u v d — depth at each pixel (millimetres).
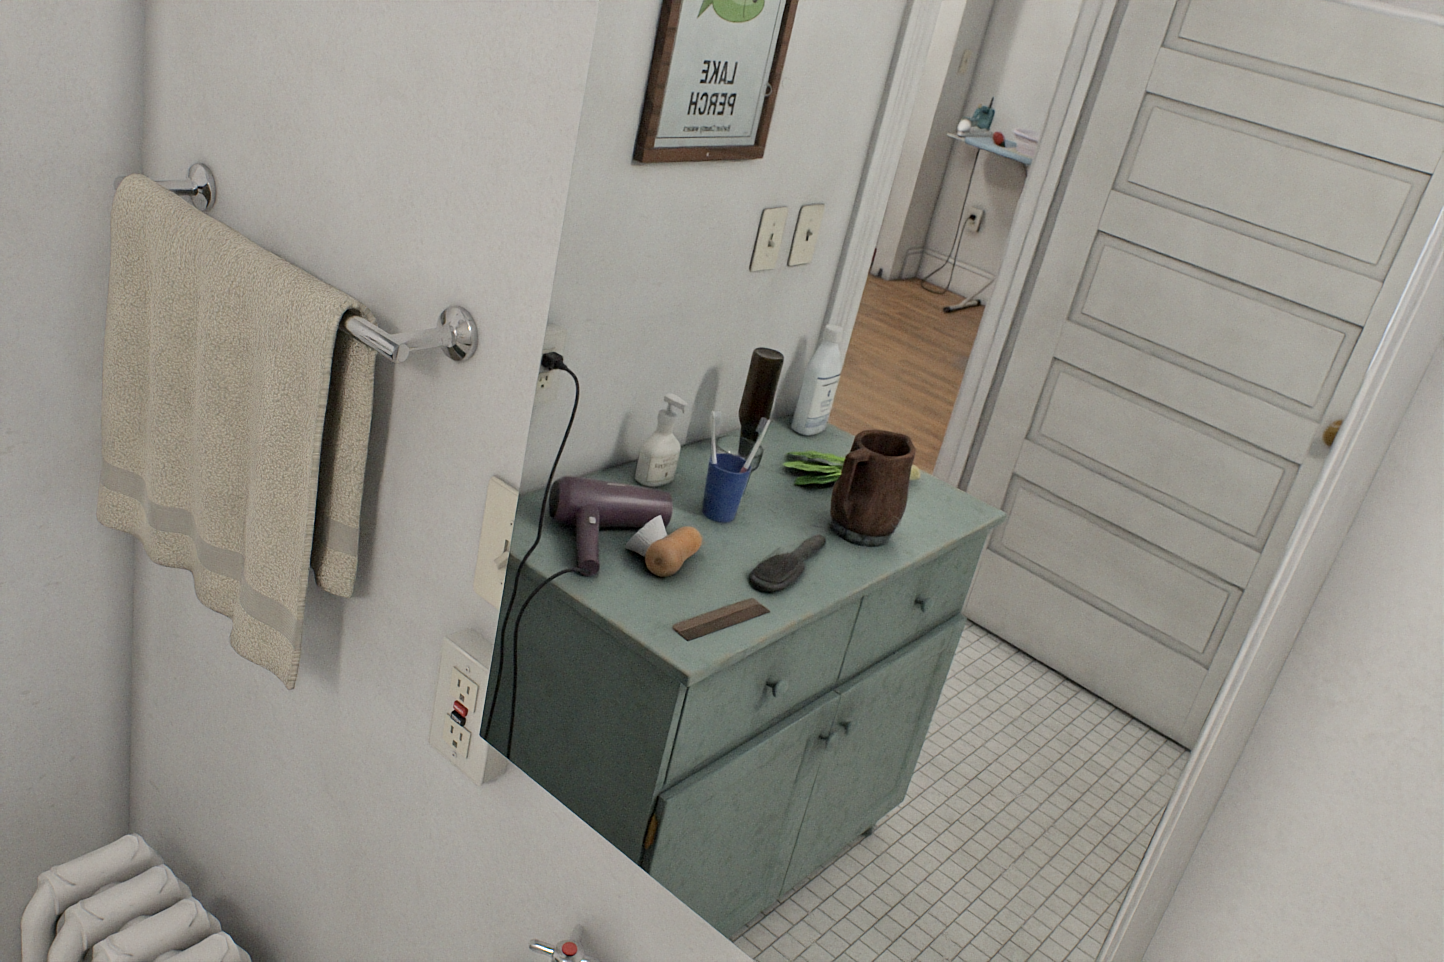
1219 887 744
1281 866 718
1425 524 635
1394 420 606
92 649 1584
